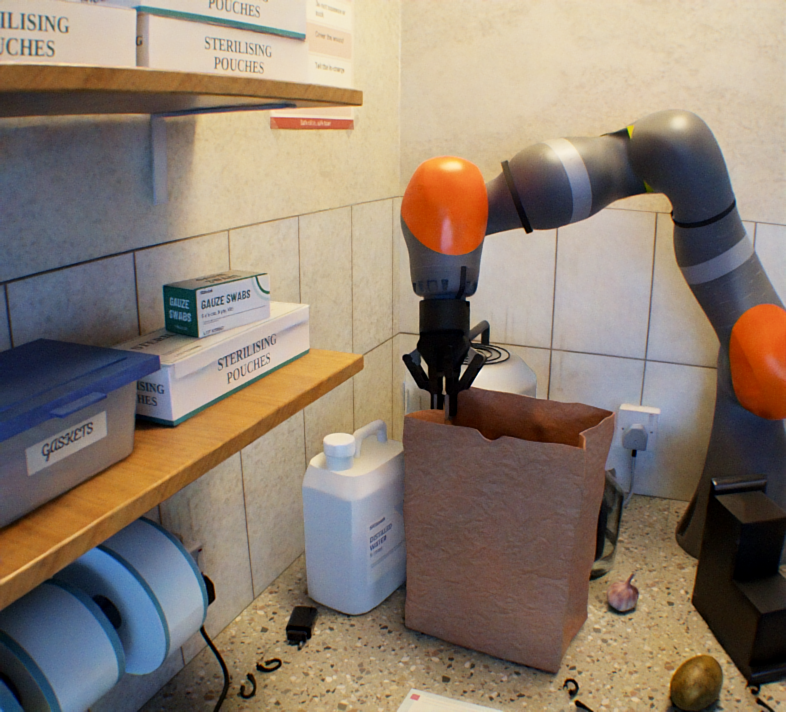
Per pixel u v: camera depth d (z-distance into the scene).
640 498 1.556
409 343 1.681
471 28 1.446
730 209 1.124
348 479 1.107
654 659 1.038
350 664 1.047
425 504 1.054
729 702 0.929
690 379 1.466
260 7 0.729
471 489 1.010
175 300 0.774
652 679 0.994
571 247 1.489
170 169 0.900
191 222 0.957
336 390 1.413
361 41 1.346
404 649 1.084
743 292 1.156
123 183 0.823
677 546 1.356
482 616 1.054
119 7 0.545
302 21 0.804
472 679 1.015
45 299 0.724
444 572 1.068
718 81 1.296
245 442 0.701
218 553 1.087
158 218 0.893
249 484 1.155
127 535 0.690
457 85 1.491
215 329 0.784
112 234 0.819
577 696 0.970
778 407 1.154
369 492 1.116
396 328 1.663
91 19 0.519
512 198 1.122
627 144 1.167
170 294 0.778
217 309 0.781
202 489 1.035
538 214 1.119
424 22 1.478
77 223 0.763
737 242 1.149
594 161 1.089
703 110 1.323
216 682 0.993
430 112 1.529
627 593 1.155
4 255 0.673
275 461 1.225
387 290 1.590
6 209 0.666
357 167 1.402
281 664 1.039
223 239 1.017
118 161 0.809
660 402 1.503
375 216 1.488
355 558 1.130
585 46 1.373
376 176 1.488
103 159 0.785
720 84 1.296
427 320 1.089
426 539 1.071
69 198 0.746
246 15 0.711
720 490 1.100
